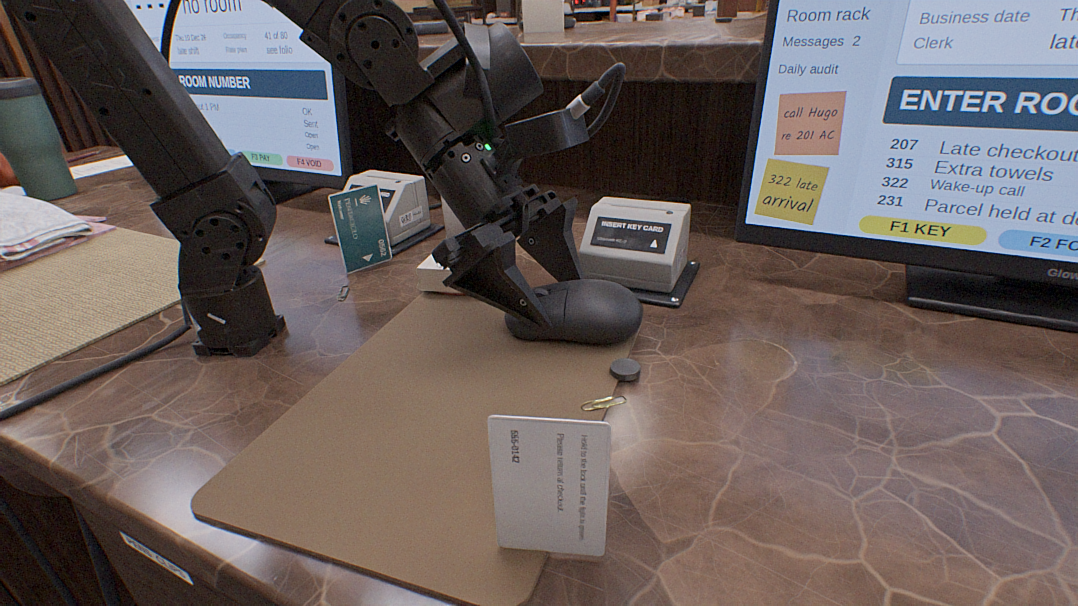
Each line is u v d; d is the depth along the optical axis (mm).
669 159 752
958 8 416
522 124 399
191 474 359
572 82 767
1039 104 411
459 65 432
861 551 287
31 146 872
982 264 456
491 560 289
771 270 565
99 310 557
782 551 289
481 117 436
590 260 538
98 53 365
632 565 286
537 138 397
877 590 268
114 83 375
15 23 2331
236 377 450
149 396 434
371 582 286
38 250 689
